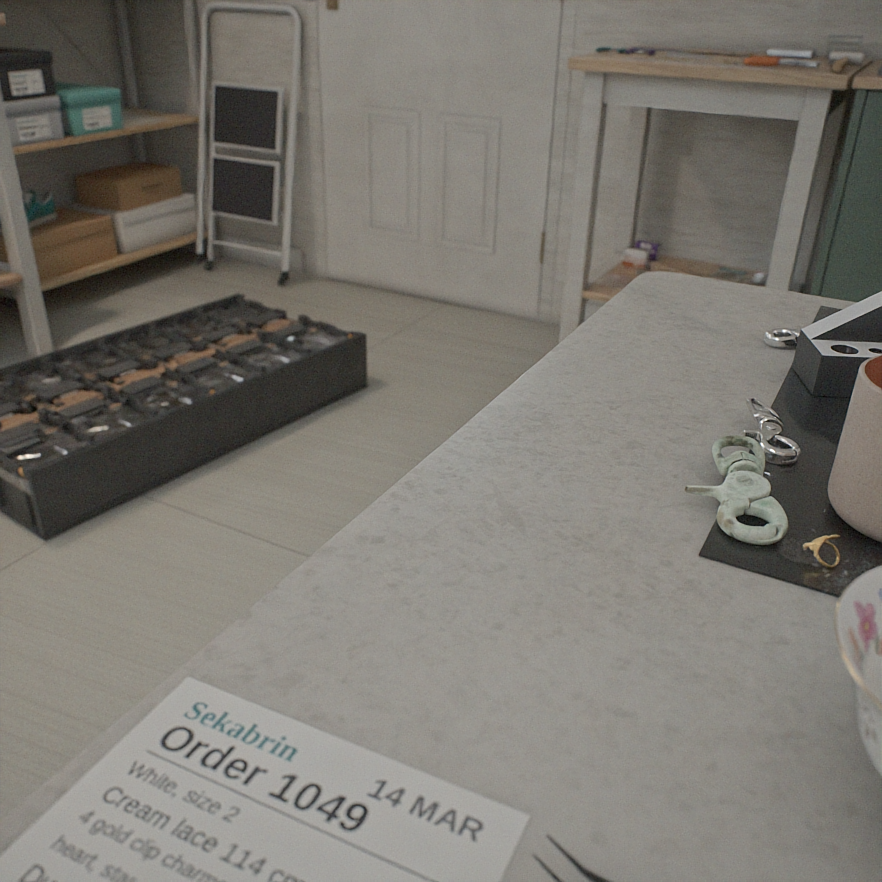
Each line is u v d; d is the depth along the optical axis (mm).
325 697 347
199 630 1513
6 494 1810
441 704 345
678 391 610
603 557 434
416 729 333
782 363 659
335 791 307
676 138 2447
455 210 2868
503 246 2840
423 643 376
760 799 308
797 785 314
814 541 430
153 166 3200
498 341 2731
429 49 2688
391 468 2020
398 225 2997
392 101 2820
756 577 422
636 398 598
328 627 383
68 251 2837
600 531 454
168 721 333
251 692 348
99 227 2920
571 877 280
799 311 763
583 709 344
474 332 2795
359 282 3177
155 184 3113
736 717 342
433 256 2983
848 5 2129
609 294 2224
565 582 416
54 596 1586
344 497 1904
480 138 2724
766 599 407
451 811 300
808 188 1891
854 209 1837
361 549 436
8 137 2284
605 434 550
